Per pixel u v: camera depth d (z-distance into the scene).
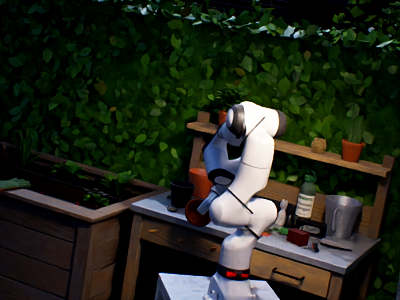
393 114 3.891
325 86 3.999
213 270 4.372
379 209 3.765
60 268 3.734
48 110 4.660
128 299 3.798
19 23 4.675
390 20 4.838
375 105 3.906
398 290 3.368
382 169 3.683
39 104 4.702
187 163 4.374
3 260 3.864
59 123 4.691
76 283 3.688
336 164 3.725
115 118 4.533
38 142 4.710
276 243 3.490
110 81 4.523
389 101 3.893
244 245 3.040
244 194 2.983
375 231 3.783
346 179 3.983
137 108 4.468
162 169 4.441
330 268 3.352
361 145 3.713
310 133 4.047
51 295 3.768
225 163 3.339
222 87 4.242
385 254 3.941
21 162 4.470
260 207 3.041
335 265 3.342
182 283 3.224
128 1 4.410
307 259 3.390
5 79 4.820
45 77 4.627
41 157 4.527
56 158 4.507
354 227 3.843
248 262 3.072
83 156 4.645
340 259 3.419
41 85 4.642
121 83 4.495
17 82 4.729
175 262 4.239
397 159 3.904
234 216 2.991
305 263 3.410
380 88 3.895
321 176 4.035
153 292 4.328
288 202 3.969
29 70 4.742
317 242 3.598
